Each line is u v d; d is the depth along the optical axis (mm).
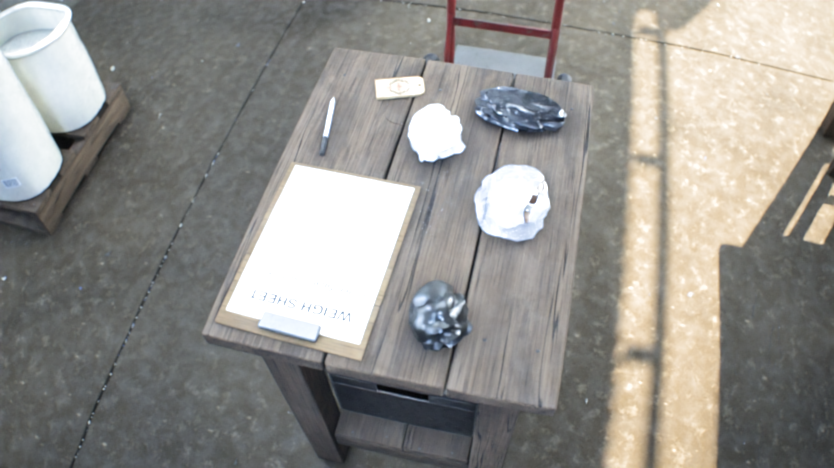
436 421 1373
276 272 997
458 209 1070
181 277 1906
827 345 1754
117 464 1570
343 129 1174
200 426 1641
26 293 1866
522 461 1594
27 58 1809
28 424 1619
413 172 1115
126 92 2383
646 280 1894
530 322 952
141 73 2444
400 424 1431
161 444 1609
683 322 1812
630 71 2422
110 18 2675
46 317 1819
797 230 1995
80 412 1650
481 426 1132
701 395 1683
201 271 1918
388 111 1200
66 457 1572
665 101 2329
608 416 1658
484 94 1195
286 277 992
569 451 1606
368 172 1116
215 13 2655
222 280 1900
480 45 2502
